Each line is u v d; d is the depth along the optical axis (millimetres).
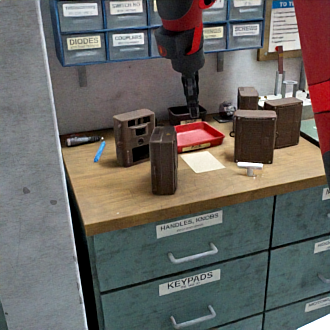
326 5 416
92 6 1092
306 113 1430
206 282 1103
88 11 1093
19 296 797
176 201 966
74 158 1194
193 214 998
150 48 1188
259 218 1077
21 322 823
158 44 864
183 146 1199
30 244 761
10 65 629
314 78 446
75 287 834
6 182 699
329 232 1211
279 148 1218
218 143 1248
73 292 837
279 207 1086
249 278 1154
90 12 1096
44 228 758
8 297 790
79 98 1343
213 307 1151
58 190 738
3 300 789
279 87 1589
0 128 661
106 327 1046
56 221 761
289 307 1267
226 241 1069
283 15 1446
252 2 1240
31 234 754
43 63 644
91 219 906
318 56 433
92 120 1387
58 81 1299
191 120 1372
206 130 1344
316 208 1135
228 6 1218
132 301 1041
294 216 1118
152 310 1077
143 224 959
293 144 1232
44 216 748
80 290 842
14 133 672
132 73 1370
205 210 986
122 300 1028
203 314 1148
